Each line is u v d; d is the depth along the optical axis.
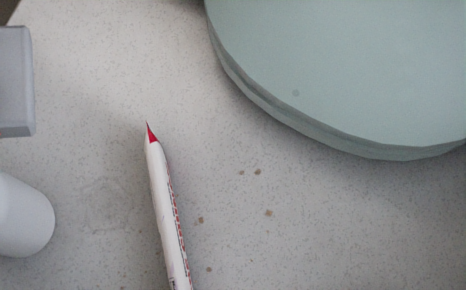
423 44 0.521
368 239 0.605
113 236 0.606
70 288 0.600
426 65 0.520
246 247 0.604
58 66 0.627
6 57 0.292
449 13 0.523
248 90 0.579
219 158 0.615
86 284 0.600
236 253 0.604
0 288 0.600
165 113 0.621
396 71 0.520
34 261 0.603
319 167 0.614
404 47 0.521
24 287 0.600
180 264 0.561
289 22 0.526
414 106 0.524
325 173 0.613
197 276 0.601
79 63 0.628
